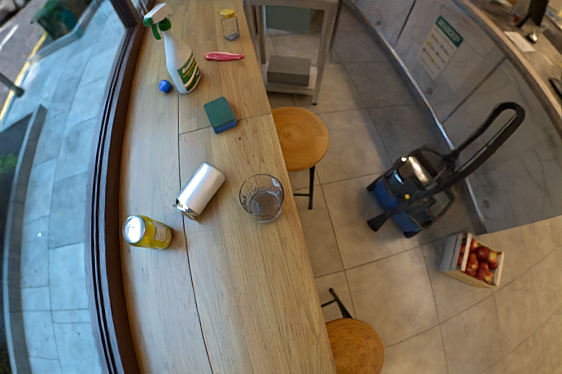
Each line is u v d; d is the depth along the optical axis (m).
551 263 1.224
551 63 0.717
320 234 1.319
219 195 0.513
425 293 1.207
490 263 1.090
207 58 0.643
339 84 1.674
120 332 0.380
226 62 0.648
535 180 0.794
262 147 0.550
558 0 1.123
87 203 0.447
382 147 1.501
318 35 1.886
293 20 1.764
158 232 0.413
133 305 0.432
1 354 0.819
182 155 0.544
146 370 0.386
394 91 1.674
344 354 0.623
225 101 0.556
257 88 0.610
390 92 1.668
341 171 1.440
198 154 0.544
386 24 1.622
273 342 0.419
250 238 0.485
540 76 0.649
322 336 0.423
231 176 0.527
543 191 0.755
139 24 0.681
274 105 1.595
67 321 1.095
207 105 0.553
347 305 1.197
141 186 0.518
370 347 0.628
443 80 1.275
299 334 0.425
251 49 0.668
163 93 0.611
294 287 0.455
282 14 1.724
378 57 1.808
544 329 1.057
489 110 0.991
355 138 1.518
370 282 1.235
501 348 1.053
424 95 1.440
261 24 1.205
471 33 0.899
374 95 1.649
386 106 1.621
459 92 1.174
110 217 0.461
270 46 1.818
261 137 0.559
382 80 1.709
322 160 1.462
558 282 1.168
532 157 0.788
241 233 0.488
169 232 0.463
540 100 0.657
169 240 0.462
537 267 1.222
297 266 0.468
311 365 0.404
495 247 1.284
